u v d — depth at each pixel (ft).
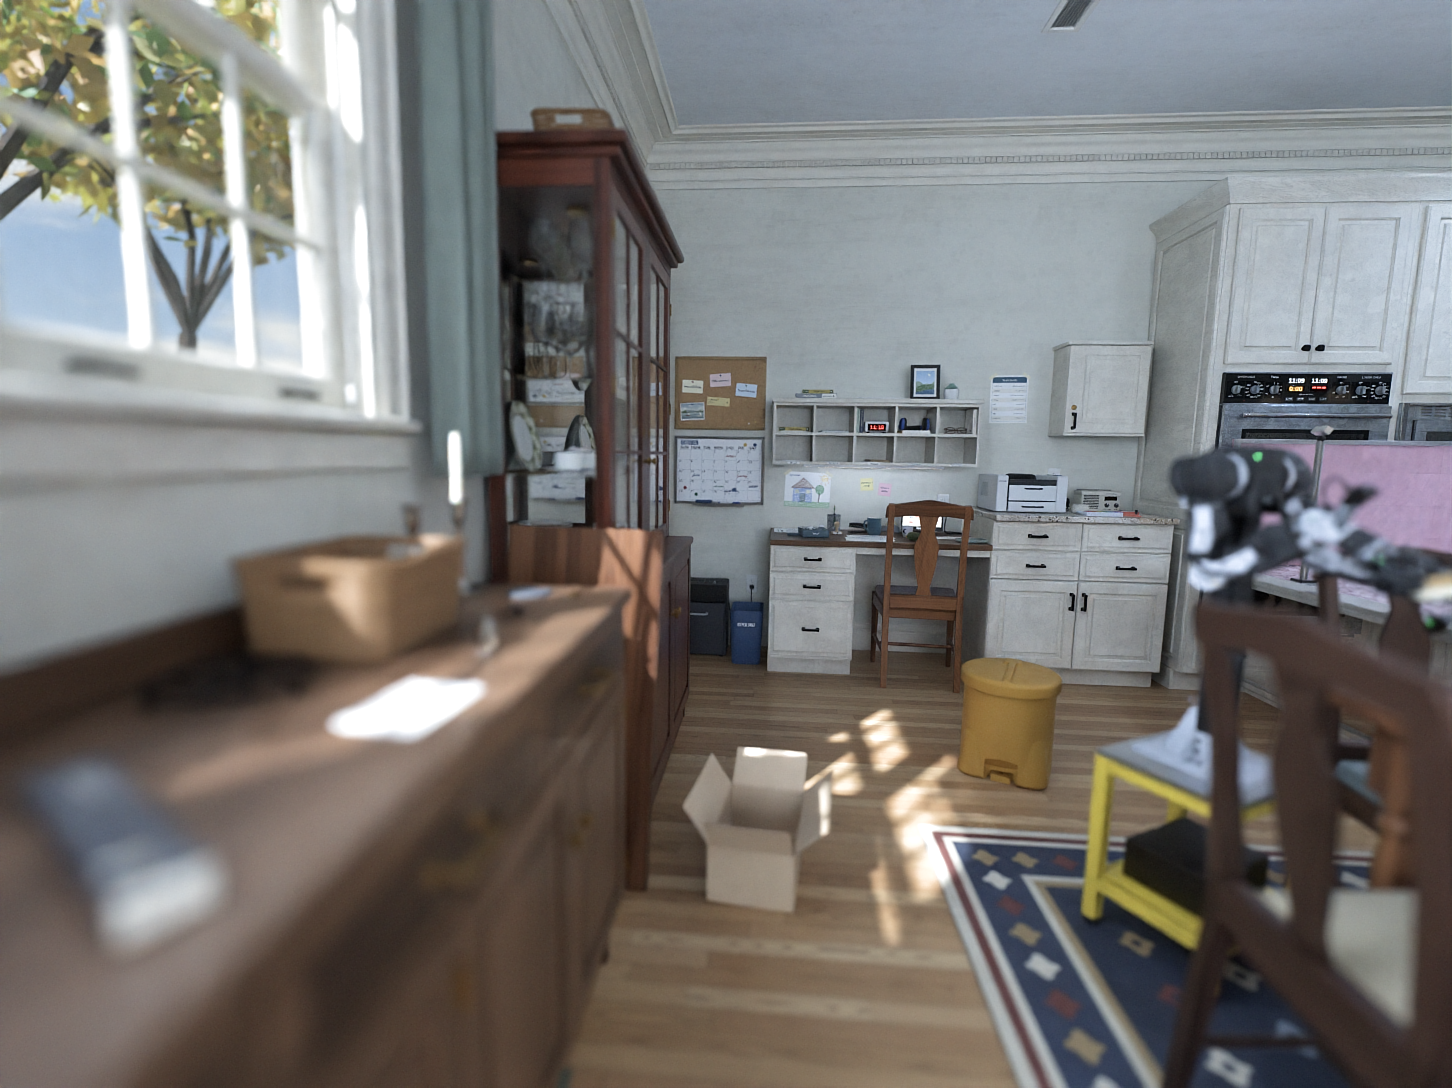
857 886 6.293
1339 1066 3.814
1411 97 10.942
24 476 2.470
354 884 1.808
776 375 13.530
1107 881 5.674
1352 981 3.061
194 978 1.293
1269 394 10.859
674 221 13.337
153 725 2.461
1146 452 12.782
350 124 4.471
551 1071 3.596
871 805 7.760
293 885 1.573
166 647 2.982
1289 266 10.640
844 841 7.026
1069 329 12.961
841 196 13.019
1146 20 9.132
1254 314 10.766
